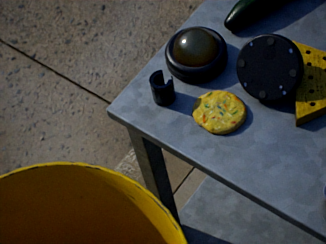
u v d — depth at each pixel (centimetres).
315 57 79.7
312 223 68.5
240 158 74.6
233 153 75.2
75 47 173.0
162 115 79.8
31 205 87.1
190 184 143.0
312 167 72.6
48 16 181.9
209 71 80.3
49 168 80.4
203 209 119.8
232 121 76.6
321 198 67.6
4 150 155.6
